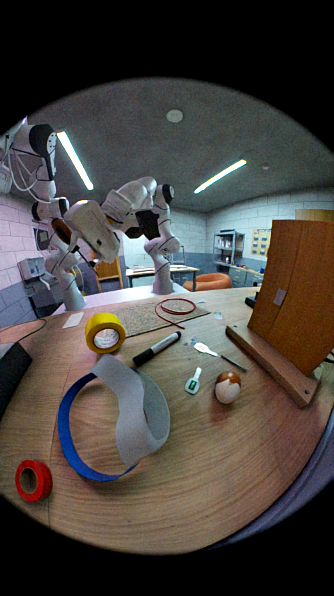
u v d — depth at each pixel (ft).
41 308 4.481
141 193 0.766
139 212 0.643
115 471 0.212
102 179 3.155
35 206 0.817
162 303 1.490
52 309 5.473
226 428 0.347
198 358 0.746
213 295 1.768
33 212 0.860
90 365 0.707
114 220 0.768
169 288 2.582
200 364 0.701
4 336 0.913
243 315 1.194
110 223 0.849
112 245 0.963
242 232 5.986
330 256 0.180
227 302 1.521
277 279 0.546
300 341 0.426
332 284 0.206
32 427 0.260
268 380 0.497
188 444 0.317
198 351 0.801
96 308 1.530
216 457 0.246
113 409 0.465
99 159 1.861
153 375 0.654
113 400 0.509
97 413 0.434
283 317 0.546
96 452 0.269
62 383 0.552
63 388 0.525
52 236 1.367
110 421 0.408
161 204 1.646
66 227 0.547
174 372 0.666
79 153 1.271
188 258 10.861
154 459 0.270
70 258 1.715
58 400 0.448
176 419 0.425
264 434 0.261
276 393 0.409
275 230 0.441
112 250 0.991
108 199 0.577
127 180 3.669
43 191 0.683
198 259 11.172
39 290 4.254
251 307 1.365
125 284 10.600
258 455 0.193
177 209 8.085
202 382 0.587
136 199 0.766
